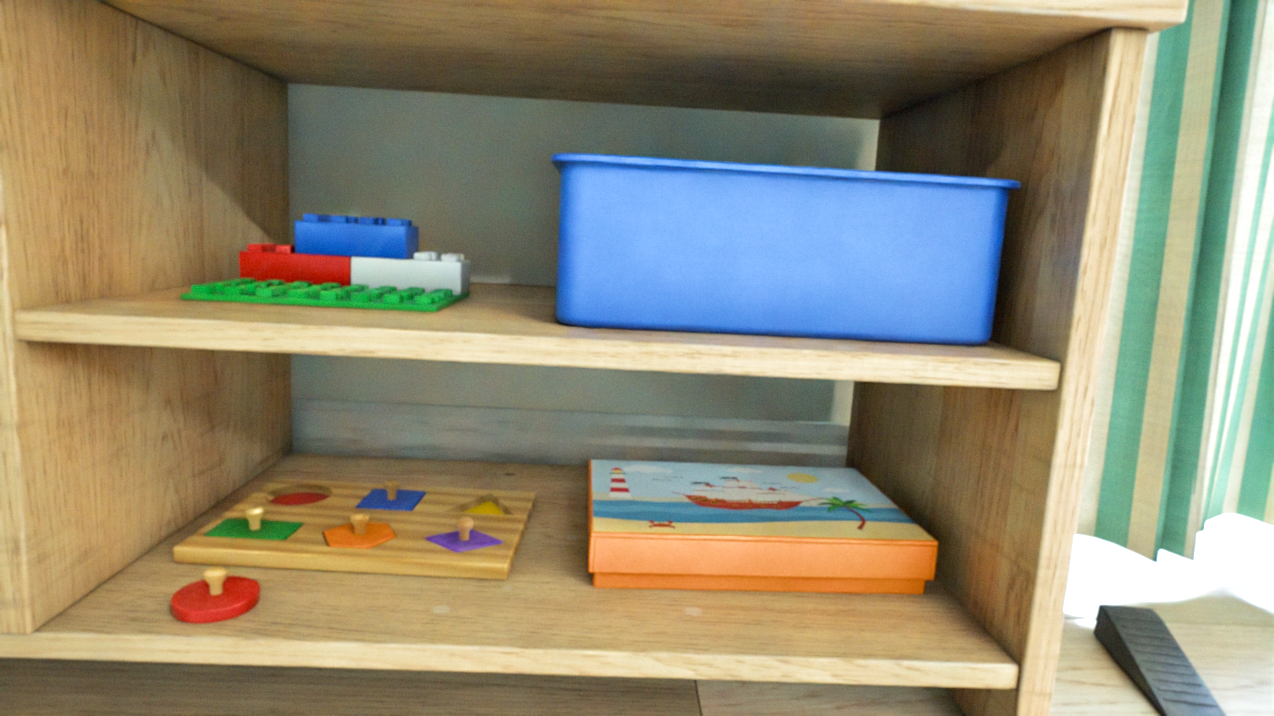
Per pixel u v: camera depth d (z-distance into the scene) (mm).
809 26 441
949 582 563
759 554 534
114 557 510
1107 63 411
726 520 559
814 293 472
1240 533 919
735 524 552
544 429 813
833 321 475
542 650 454
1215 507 825
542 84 674
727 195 460
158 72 533
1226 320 742
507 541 573
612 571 529
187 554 533
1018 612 470
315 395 810
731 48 504
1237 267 732
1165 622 686
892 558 541
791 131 786
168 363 562
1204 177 662
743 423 822
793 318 473
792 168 454
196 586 488
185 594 477
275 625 463
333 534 565
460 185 783
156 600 484
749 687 551
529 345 426
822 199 463
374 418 805
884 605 531
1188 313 675
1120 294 733
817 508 594
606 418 816
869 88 611
